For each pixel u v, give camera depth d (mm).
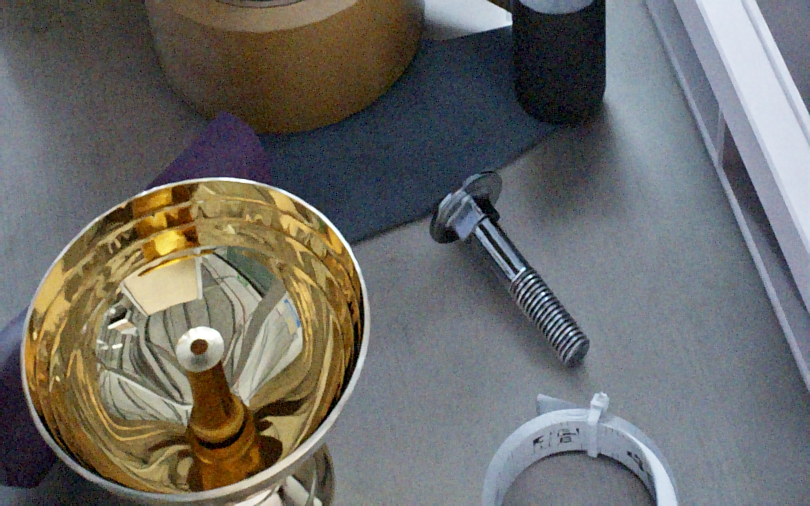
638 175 655
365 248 643
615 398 601
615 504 577
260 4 642
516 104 675
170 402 561
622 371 607
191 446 553
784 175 556
